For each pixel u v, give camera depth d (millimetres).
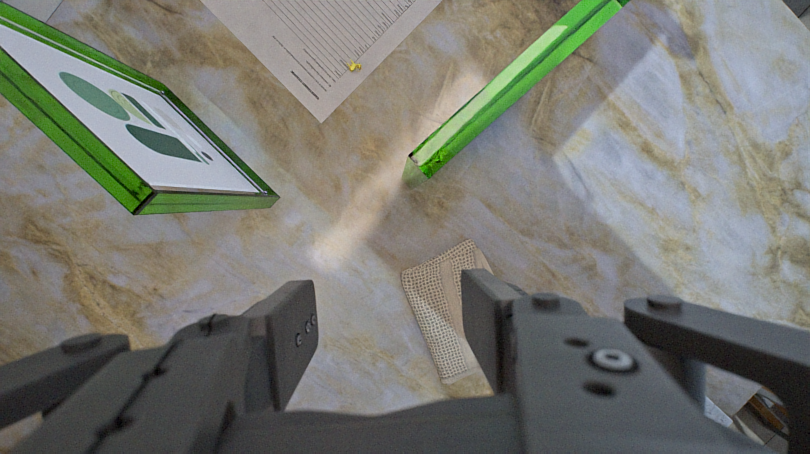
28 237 559
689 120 581
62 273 567
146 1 533
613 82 570
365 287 587
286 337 79
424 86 560
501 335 73
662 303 58
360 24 547
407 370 603
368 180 571
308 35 546
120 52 539
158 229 566
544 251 593
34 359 53
